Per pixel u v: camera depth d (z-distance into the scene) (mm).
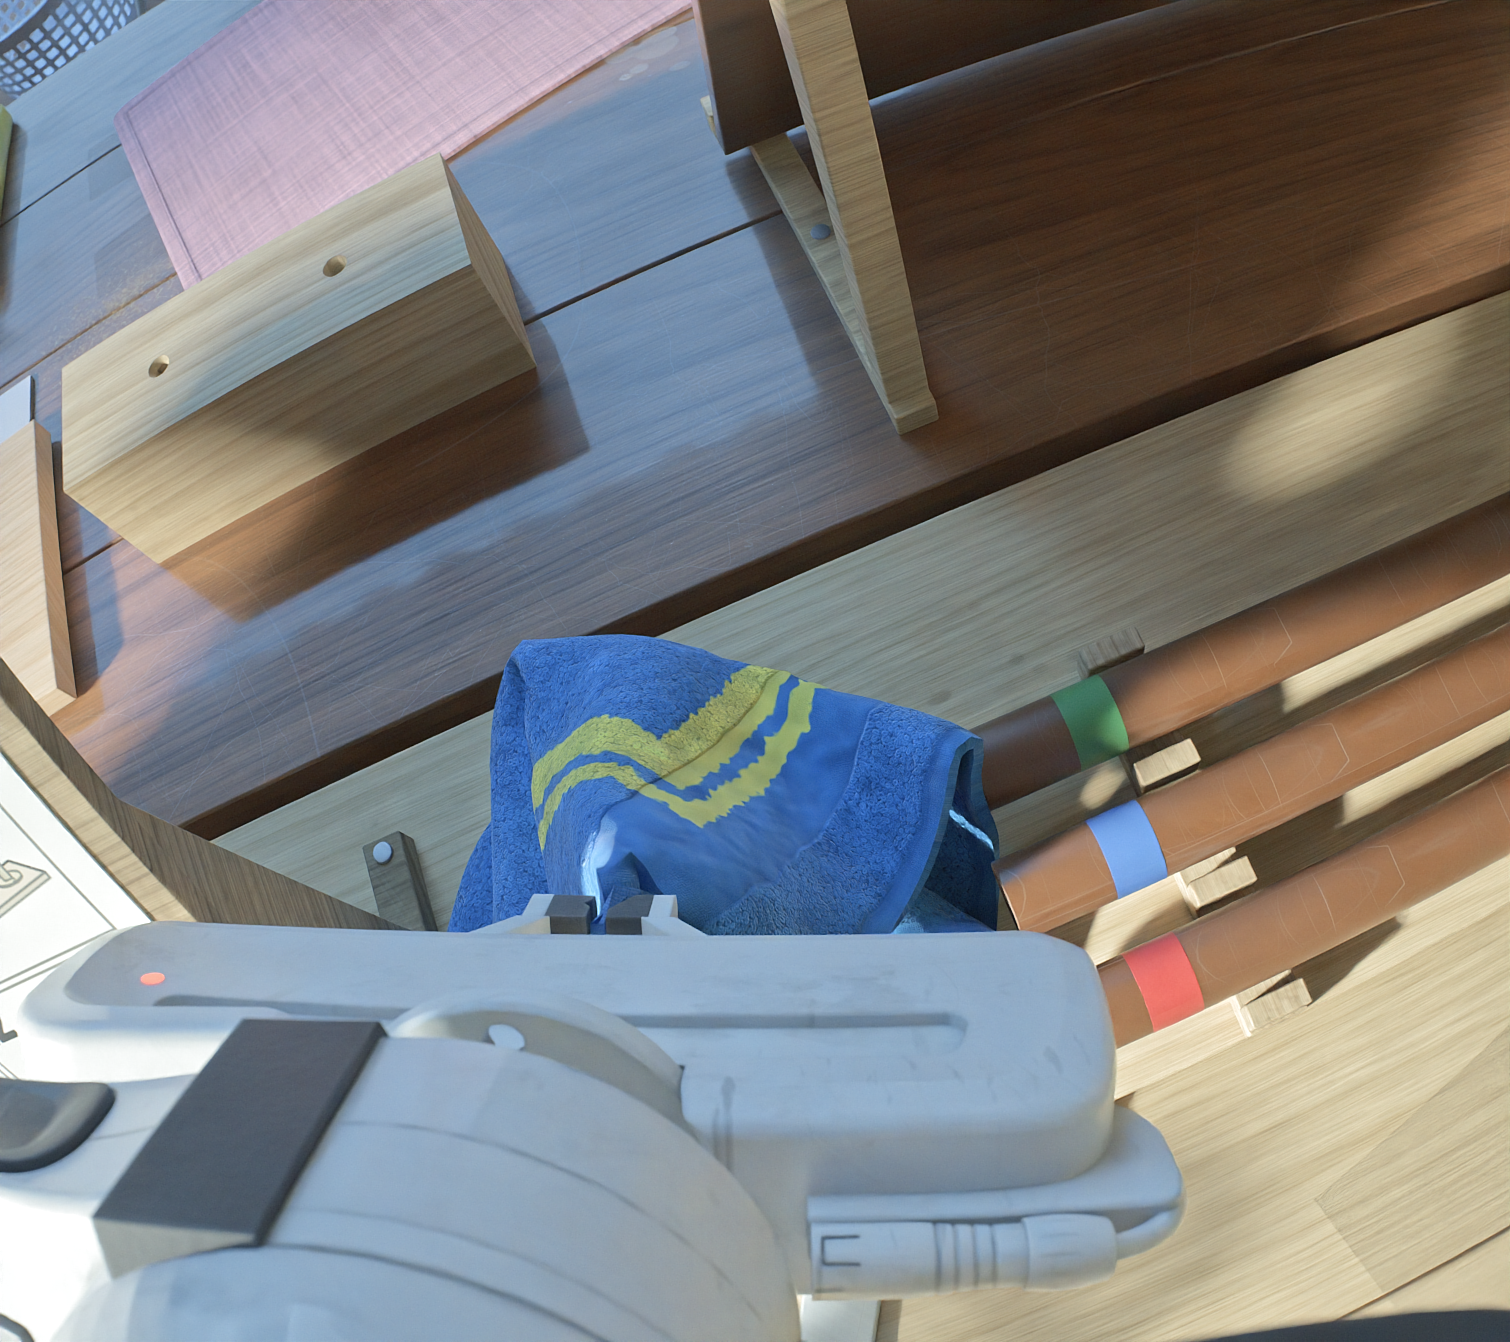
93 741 496
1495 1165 346
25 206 646
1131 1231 176
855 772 387
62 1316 124
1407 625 402
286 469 503
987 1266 170
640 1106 149
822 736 394
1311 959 374
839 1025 217
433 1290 103
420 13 612
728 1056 206
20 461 540
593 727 374
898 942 245
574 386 503
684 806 344
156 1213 105
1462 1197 345
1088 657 399
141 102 648
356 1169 118
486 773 454
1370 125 479
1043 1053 199
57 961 262
